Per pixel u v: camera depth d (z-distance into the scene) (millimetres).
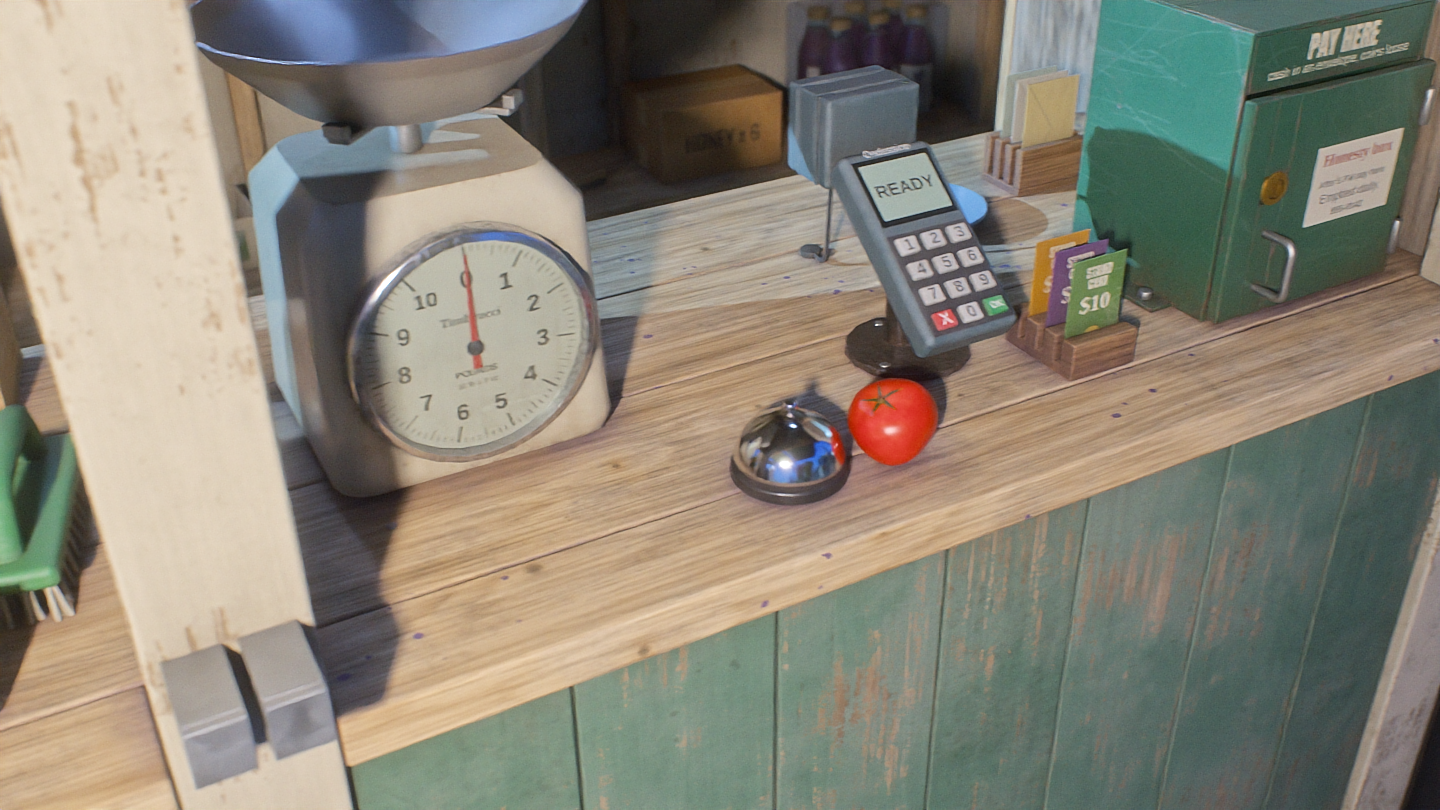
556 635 862
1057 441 1040
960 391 1105
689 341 1185
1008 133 1457
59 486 938
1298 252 1193
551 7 987
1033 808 1224
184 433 677
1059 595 1100
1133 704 1227
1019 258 1313
